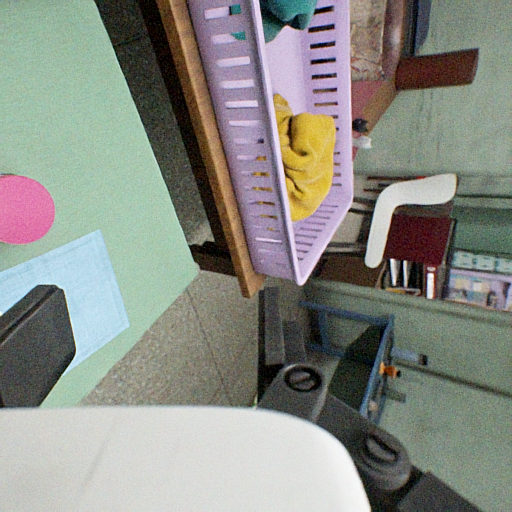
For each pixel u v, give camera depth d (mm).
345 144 910
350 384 3314
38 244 450
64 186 466
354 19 787
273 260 764
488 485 2618
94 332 533
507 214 6190
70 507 55
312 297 3381
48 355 130
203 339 2124
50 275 467
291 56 806
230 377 2452
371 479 82
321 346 3556
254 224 727
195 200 1883
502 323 2696
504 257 6144
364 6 781
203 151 639
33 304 125
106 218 522
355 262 3509
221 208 700
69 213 476
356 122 979
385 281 3353
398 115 2173
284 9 585
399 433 2941
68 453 62
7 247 424
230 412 69
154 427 66
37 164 437
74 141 470
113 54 501
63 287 483
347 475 62
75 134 470
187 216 1848
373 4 773
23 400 119
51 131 446
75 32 457
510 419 2909
